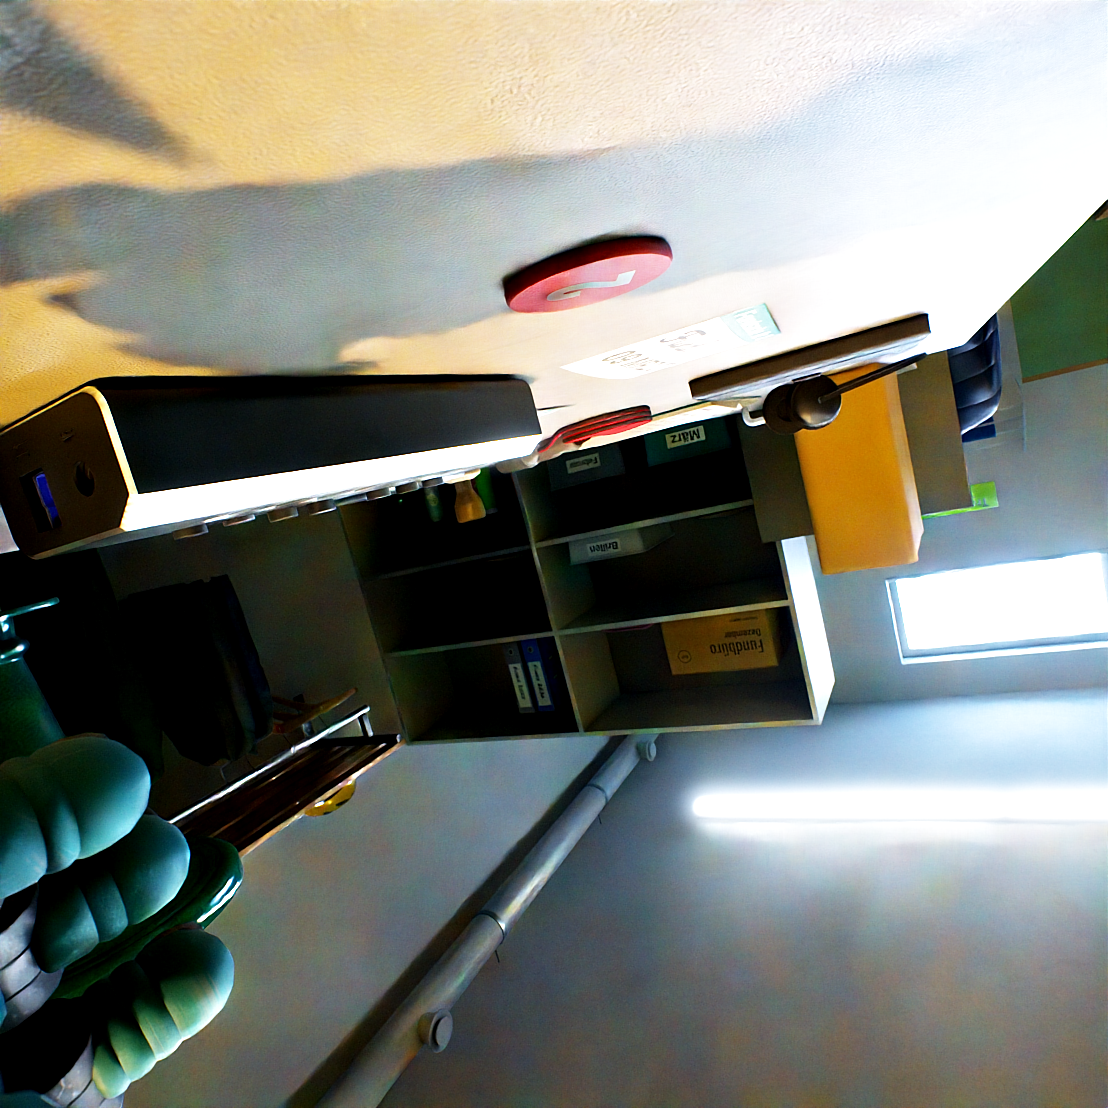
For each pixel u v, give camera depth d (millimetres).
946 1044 2273
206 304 108
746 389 490
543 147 84
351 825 2825
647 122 85
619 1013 2740
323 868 2679
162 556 2324
